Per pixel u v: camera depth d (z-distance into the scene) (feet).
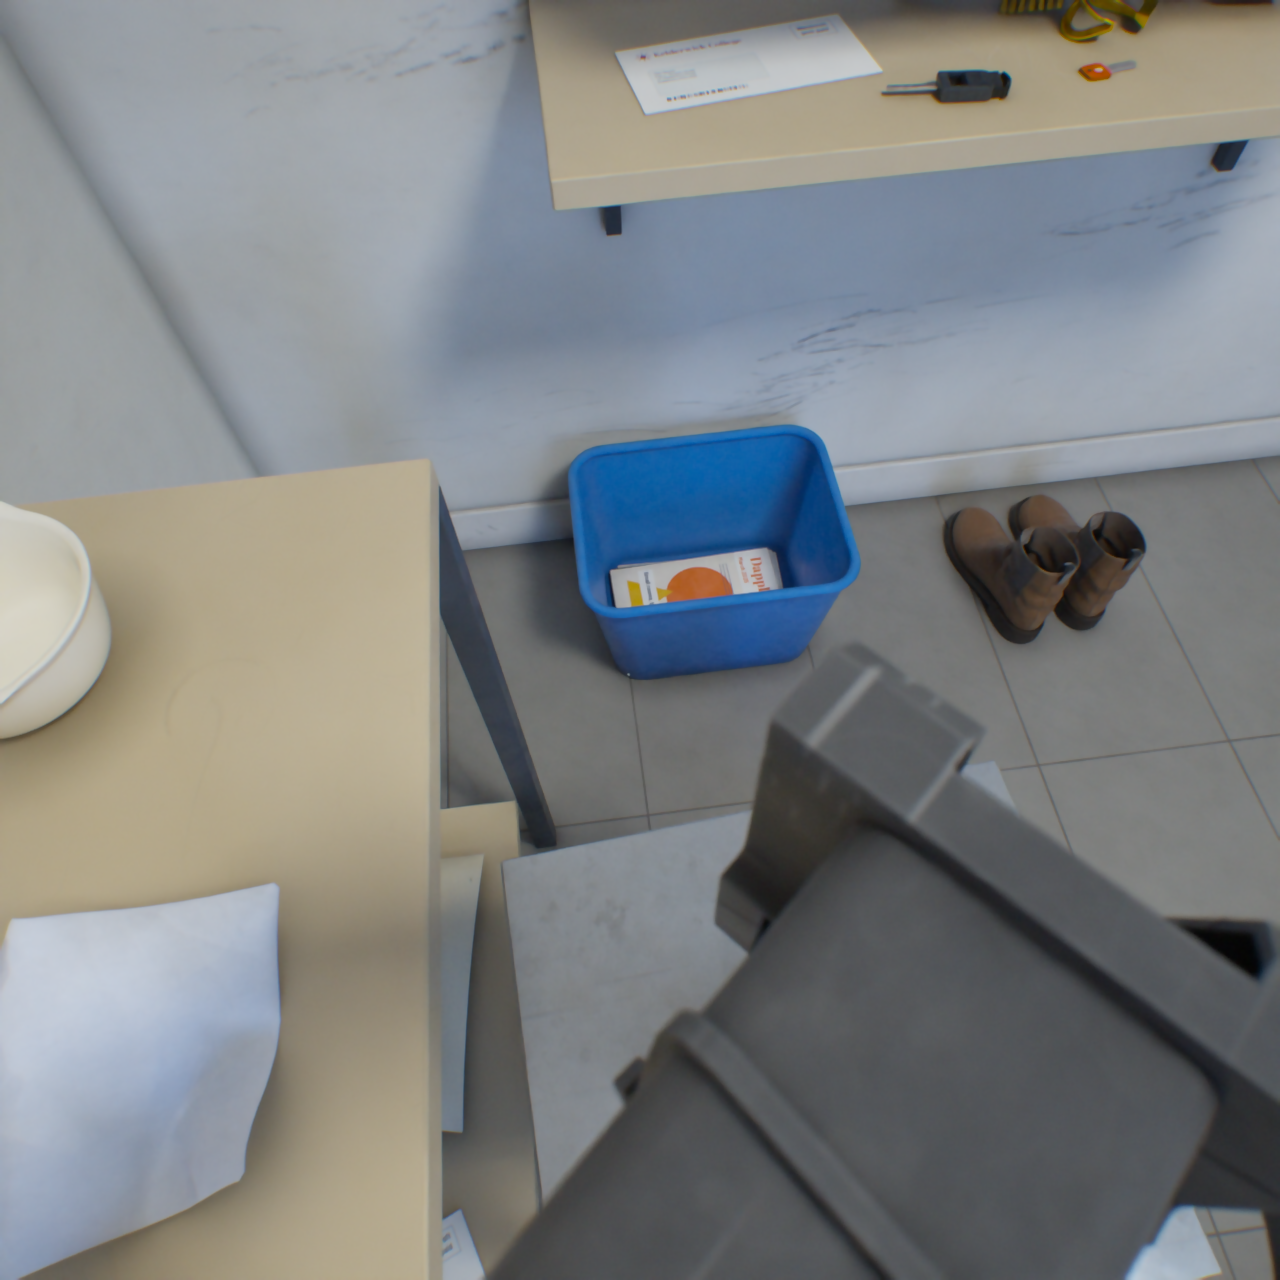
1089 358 4.637
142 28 2.888
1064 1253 0.305
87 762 1.761
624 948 1.796
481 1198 3.038
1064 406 4.922
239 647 1.888
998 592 4.800
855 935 0.362
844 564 4.262
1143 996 0.332
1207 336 4.606
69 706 1.752
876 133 2.456
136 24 2.876
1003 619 4.797
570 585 5.144
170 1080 1.383
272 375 4.106
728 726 4.647
